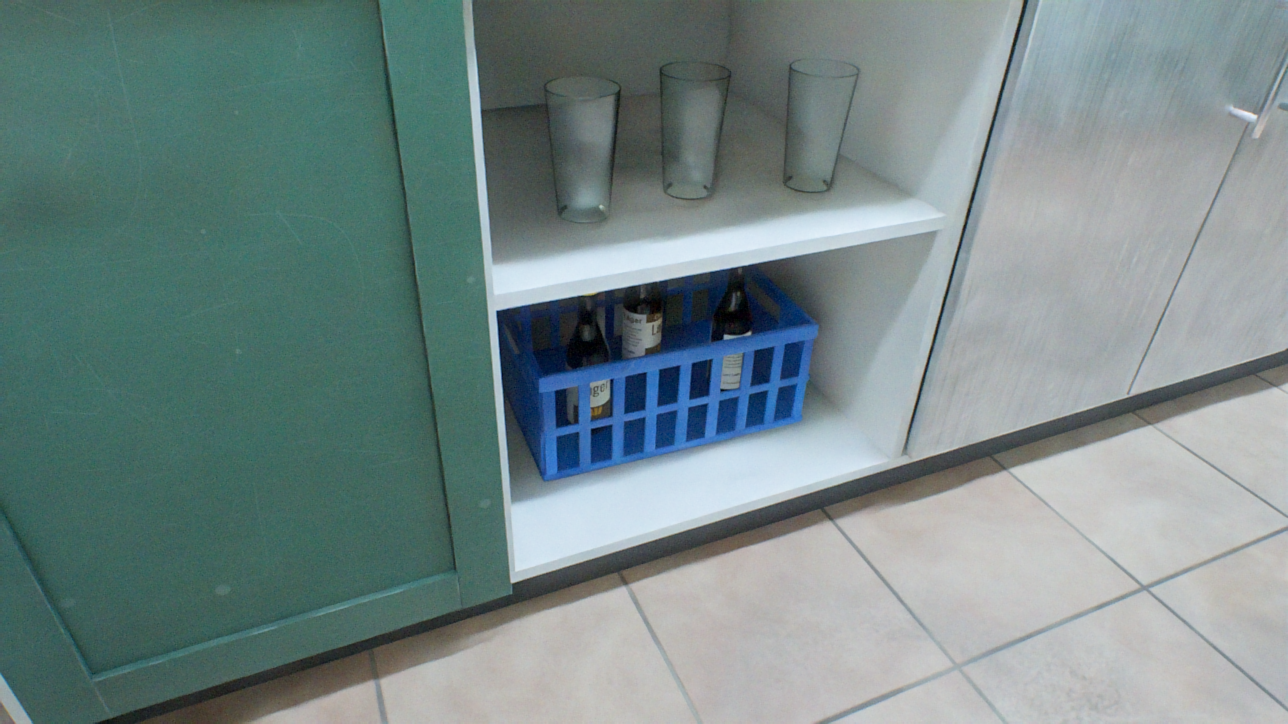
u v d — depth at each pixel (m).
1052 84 0.902
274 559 0.827
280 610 0.864
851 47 1.085
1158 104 0.989
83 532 0.727
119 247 0.617
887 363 1.152
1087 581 1.171
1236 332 1.363
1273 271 1.307
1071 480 1.347
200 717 0.955
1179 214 1.124
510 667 1.023
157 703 0.944
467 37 0.649
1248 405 1.538
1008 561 1.197
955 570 1.179
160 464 0.723
